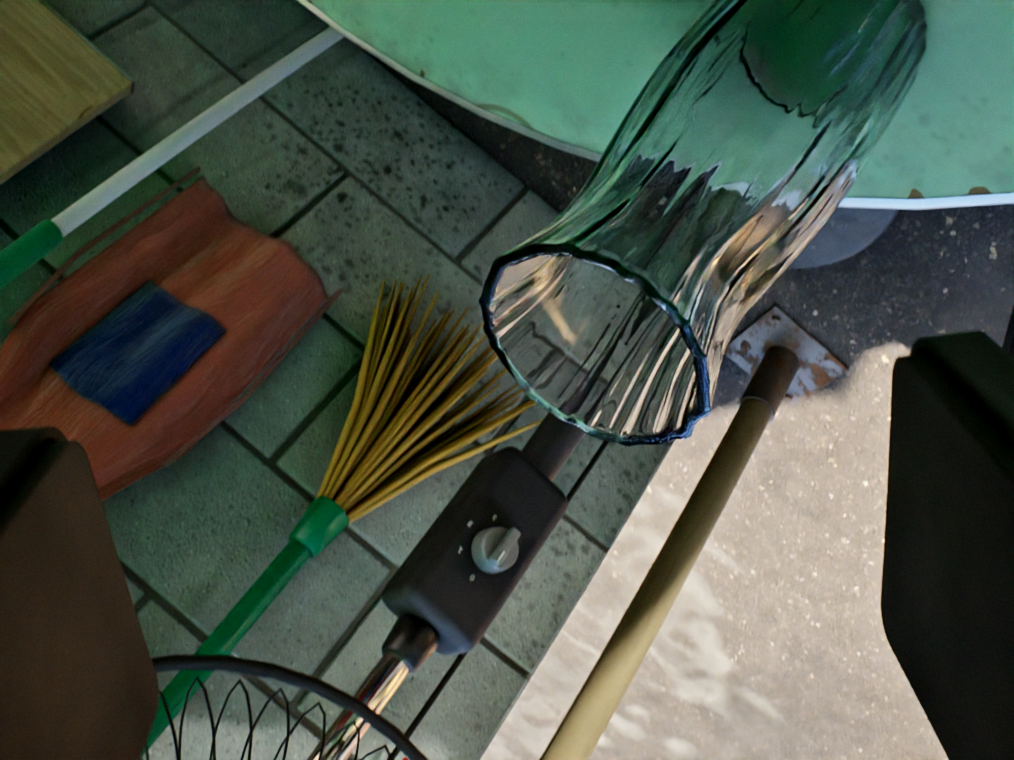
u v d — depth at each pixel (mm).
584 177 1545
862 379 1504
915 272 1343
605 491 1388
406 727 1113
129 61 1409
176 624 1065
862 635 1889
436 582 811
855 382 1515
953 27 370
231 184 1380
